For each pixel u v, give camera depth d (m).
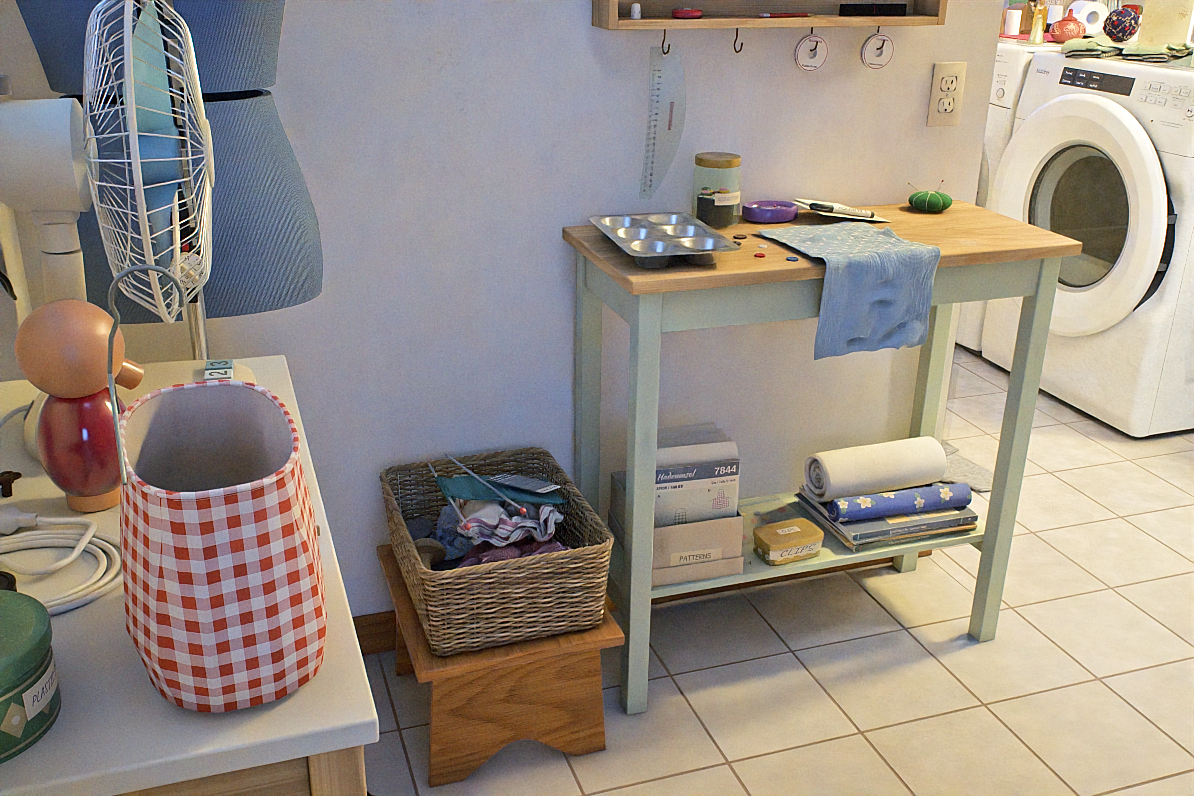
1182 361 3.046
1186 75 2.827
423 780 1.847
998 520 2.125
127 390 1.168
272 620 0.723
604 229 1.846
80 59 1.353
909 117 2.123
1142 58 3.062
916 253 1.807
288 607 0.731
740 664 2.150
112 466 0.977
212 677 0.714
